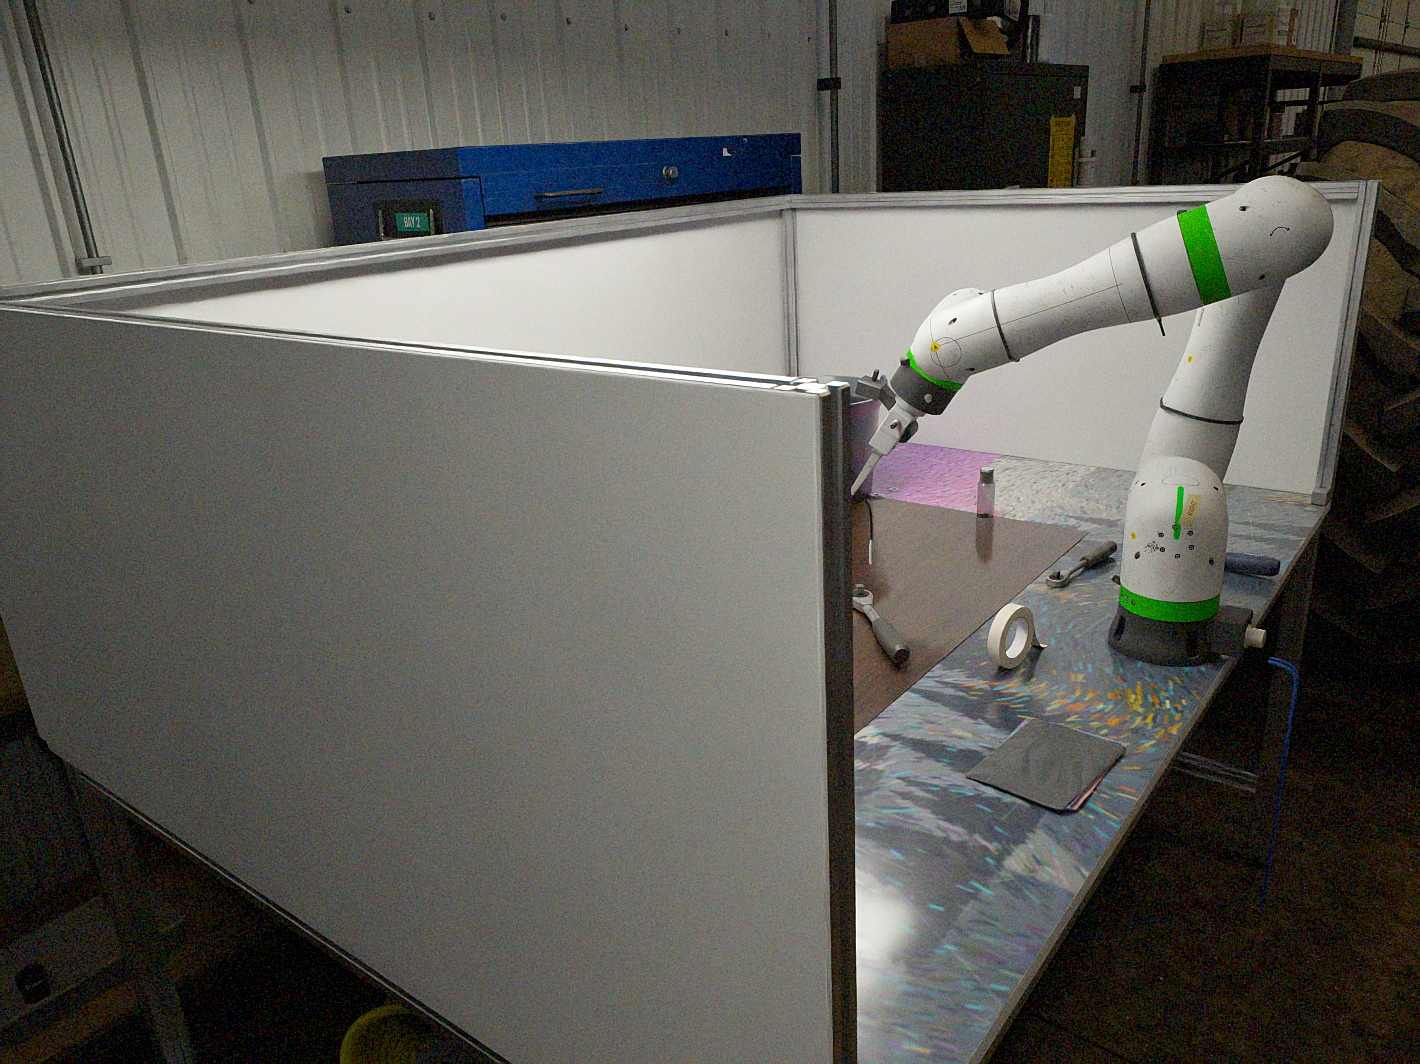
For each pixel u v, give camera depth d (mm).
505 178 2115
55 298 1373
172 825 1255
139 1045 2085
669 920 711
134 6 2072
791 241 2669
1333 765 2767
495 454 670
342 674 883
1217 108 7127
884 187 4156
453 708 794
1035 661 1531
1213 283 1330
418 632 791
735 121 3508
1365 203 1916
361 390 739
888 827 1180
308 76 2381
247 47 2252
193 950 2004
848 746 603
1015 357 1478
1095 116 5733
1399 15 10978
